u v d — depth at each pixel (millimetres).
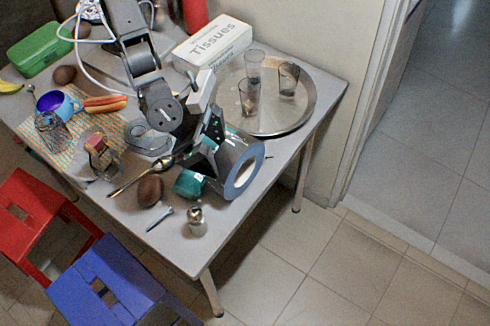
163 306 1466
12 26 1690
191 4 1110
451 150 1869
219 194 832
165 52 1162
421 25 2462
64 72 1074
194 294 1494
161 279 1529
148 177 857
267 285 1513
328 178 1517
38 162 1862
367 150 1874
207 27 1137
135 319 992
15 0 1631
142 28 675
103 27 1275
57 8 1906
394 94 1954
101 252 1100
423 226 1639
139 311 1004
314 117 1024
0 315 1418
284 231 1644
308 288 1503
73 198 1703
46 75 1147
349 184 1626
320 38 1052
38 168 1841
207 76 671
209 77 673
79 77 1133
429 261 1546
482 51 2322
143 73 672
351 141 1306
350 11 929
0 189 1224
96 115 1036
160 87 626
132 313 1000
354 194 1738
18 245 1107
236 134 818
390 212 1682
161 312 1452
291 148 968
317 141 1395
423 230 1628
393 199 1719
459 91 2107
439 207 1689
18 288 1489
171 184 915
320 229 1646
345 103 1174
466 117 1995
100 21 1248
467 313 1410
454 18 2525
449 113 2010
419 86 2124
